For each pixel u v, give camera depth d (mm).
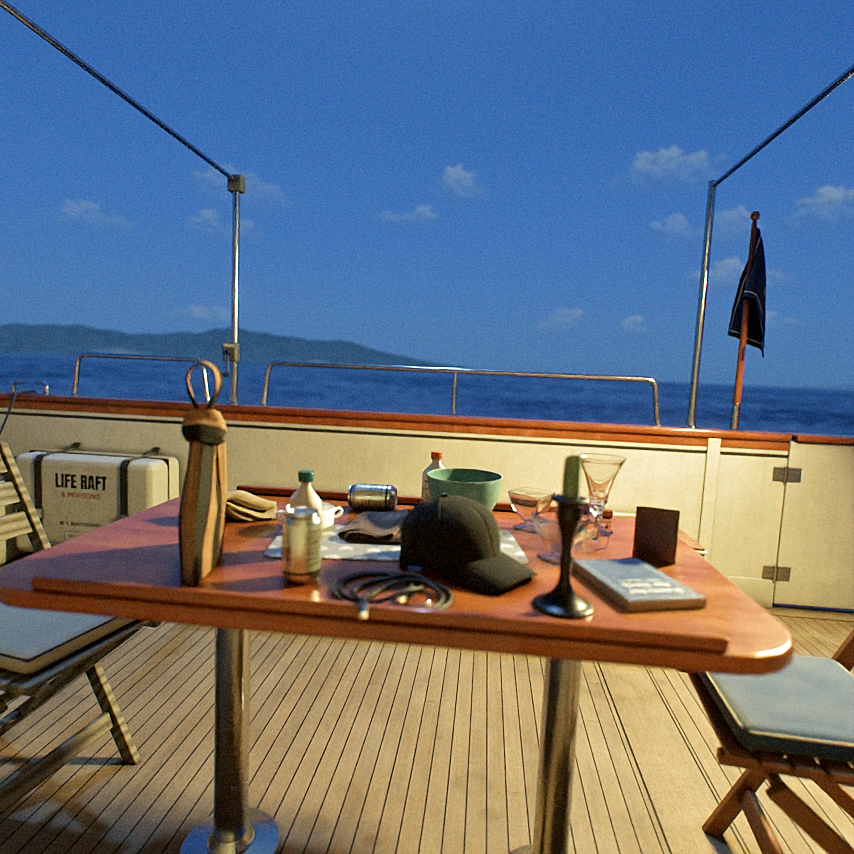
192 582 921
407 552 1057
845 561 2817
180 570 973
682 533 2542
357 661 2169
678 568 1132
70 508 2919
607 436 2878
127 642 2236
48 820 1365
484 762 1637
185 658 2136
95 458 2920
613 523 1463
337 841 1342
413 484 3012
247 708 1277
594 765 1645
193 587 919
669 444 2853
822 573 2834
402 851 1322
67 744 1432
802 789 1584
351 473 3043
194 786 1495
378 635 831
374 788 1517
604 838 1385
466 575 983
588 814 1459
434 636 822
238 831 1286
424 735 1746
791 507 2820
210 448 1001
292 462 3072
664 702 1983
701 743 1767
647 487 2885
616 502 2908
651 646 796
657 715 1902
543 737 1195
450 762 1631
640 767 1643
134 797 1449
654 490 2883
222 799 1268
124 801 1434
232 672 1240
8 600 895
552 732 1177
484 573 979
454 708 1894
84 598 878
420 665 2160
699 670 787
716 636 786
